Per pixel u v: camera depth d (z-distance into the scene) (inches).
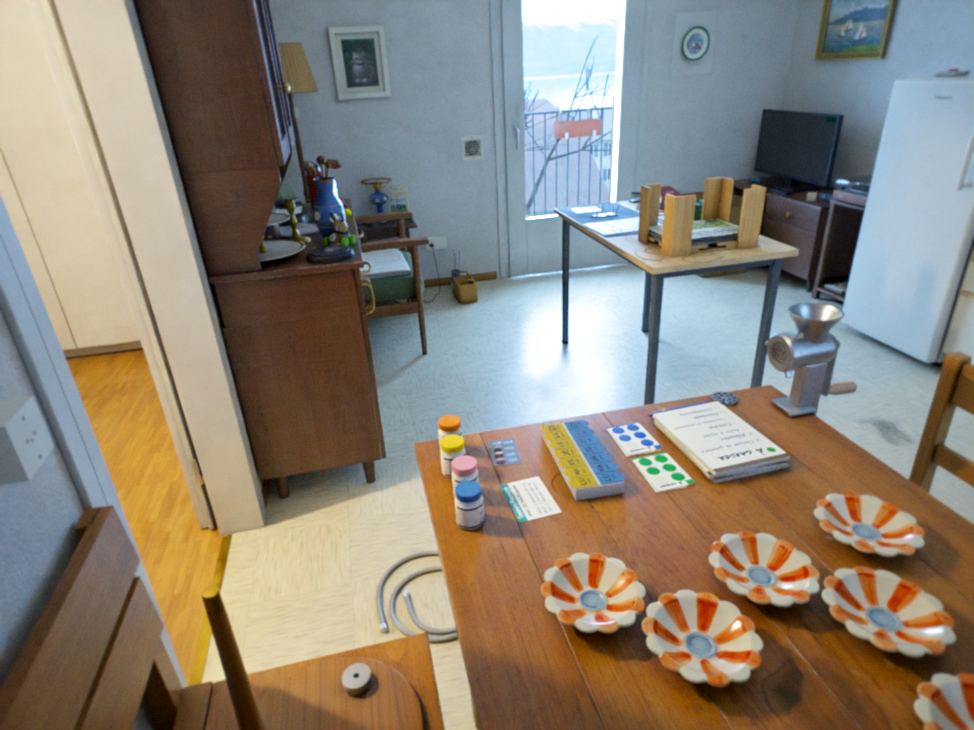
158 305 70.88
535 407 112.11
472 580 35.82
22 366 33.15
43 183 124.96
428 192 165.38
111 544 35.77
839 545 37.05
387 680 42.53
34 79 117.94
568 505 41.37
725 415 48.81
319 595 74.61
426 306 162.11
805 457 44.99
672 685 29.41
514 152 165.07
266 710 41.10
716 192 100.09
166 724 42.58
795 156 162.57
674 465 44.58
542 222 174.79
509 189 168.82
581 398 114.25
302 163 84.47
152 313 74.62
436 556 79.40
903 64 140.33
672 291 162.97
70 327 137.07
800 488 41.89
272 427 85.16
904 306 118.93
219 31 65.58
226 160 70.61
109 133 63.09
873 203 122.49
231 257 75.01
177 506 91.55
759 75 172.75
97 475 38.67
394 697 41.39
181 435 79.33
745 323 141.63
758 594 32.33
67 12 58.58
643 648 31.26
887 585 32.93
